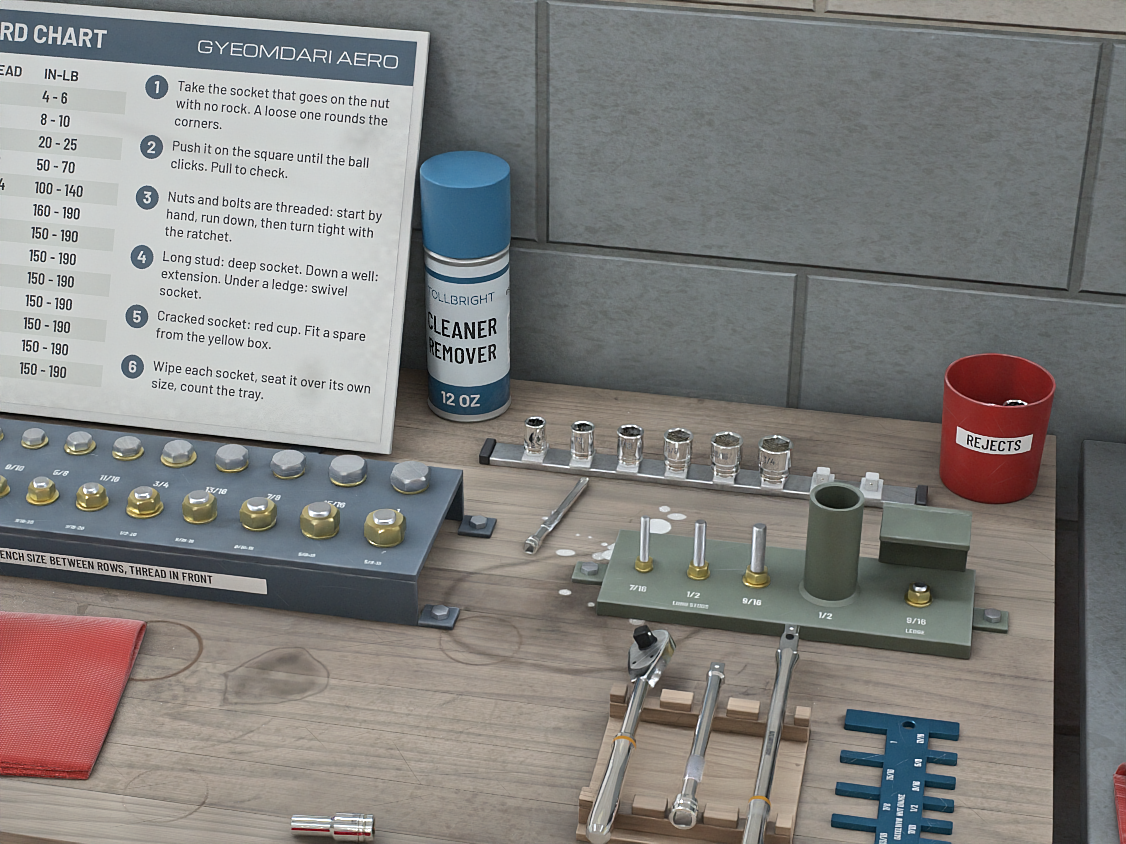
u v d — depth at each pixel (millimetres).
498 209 1613
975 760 1350
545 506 1595
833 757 1351
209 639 1451
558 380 1761
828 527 1440
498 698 1399
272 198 1644
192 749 1353
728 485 1612
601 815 1252
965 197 1615
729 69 1600
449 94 1653
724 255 1676
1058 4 1529
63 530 1486
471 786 1325
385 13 1630
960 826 1297
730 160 1636
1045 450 1668
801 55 1584
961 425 1580
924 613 1463
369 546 1473
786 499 1605
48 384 1679
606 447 1667
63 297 1674
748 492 1611
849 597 1473
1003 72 1561
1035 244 1623
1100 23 1530
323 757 1347
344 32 1631
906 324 1676
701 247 1677
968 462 1590
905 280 1658
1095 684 1417
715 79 1606
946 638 1439
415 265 1733
